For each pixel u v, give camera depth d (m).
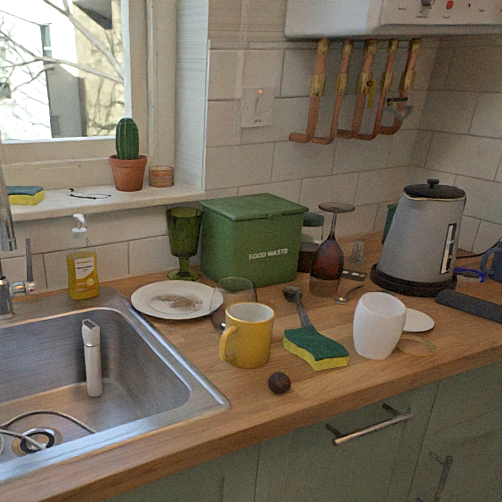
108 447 0.693
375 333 0.875
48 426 0.996
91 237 1.159
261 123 1.230
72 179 1.238
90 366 1.048
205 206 1.179
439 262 1.124
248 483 0.824
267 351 0.872
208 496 0.803
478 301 1.076
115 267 1.218
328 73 1.272
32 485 0.636
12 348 1.027
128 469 0.661
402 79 1.298
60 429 0.988
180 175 1.331
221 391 0.815
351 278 1.232
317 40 1.221
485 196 1.351
